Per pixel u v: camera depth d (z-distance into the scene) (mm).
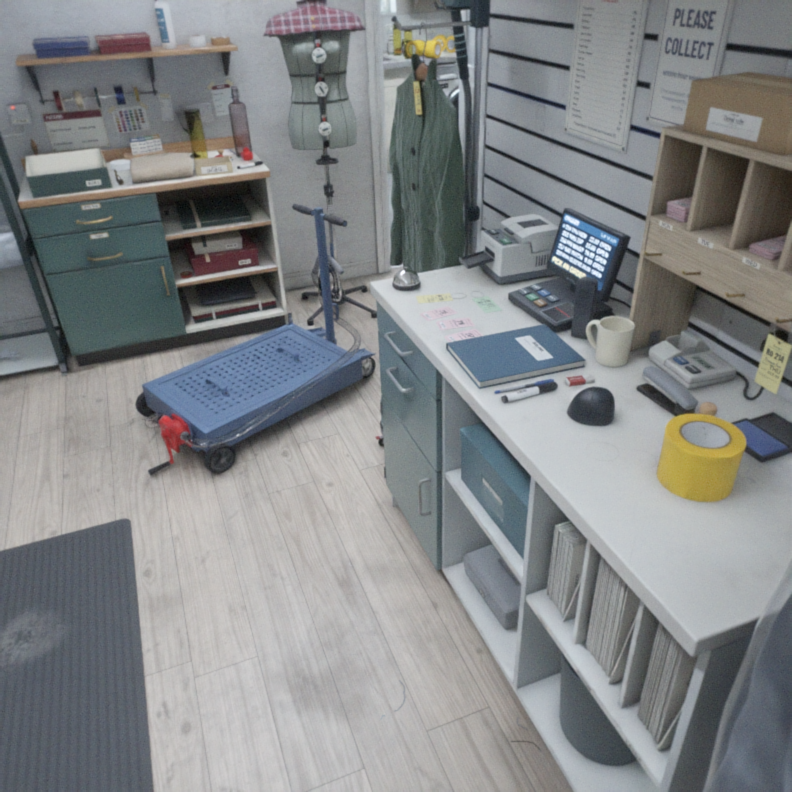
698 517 1206
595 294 1685
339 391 3282
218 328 3736
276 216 4046
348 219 4212
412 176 2245
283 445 2939
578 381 1567
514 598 1957
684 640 1023
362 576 2310
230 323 3705
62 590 2306
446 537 2102
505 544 1719
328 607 2208
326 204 4117
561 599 1552
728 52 1450
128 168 3463
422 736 1841
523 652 1739
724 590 1072
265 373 3096
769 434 1376
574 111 1956
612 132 1826
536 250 2023
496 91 2333
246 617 2188
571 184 2077
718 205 1412
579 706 1574
